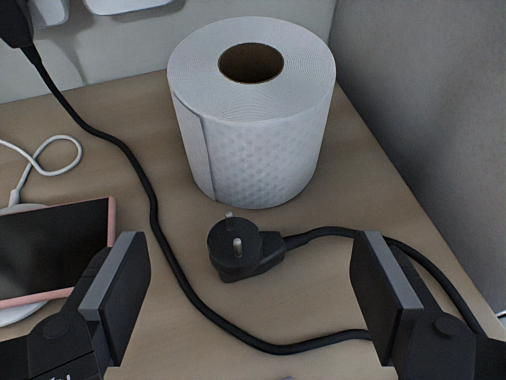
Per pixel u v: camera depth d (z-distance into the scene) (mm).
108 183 301
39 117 348
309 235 252
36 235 253
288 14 382
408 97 306
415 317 86
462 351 73
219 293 246
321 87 216
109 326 89
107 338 90
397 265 99
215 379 216
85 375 69
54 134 335
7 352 79
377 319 98
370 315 104
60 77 363
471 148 253
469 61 235
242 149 220
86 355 73
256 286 248
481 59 226
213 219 279
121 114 347
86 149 323
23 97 369
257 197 266
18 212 264
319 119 226
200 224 277
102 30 337
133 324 107
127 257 103
